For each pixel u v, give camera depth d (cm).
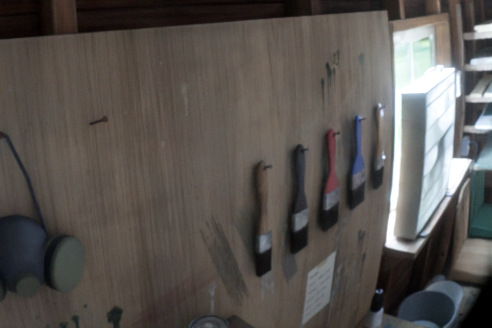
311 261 77.5
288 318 73.5
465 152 158.7
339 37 85.3
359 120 84.8
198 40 64.6
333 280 82.7
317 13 83.4
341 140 83.9
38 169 50.8
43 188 50.8
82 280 52.0
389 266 99.9
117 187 56.0
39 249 44.7
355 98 87.9
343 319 86.9
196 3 77.6
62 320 49.7
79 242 49.1
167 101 61.0
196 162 62.8
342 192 84.0
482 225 153.2
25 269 42.1
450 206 163.8
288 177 73.6
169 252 59.3
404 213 98.8
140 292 56.2
